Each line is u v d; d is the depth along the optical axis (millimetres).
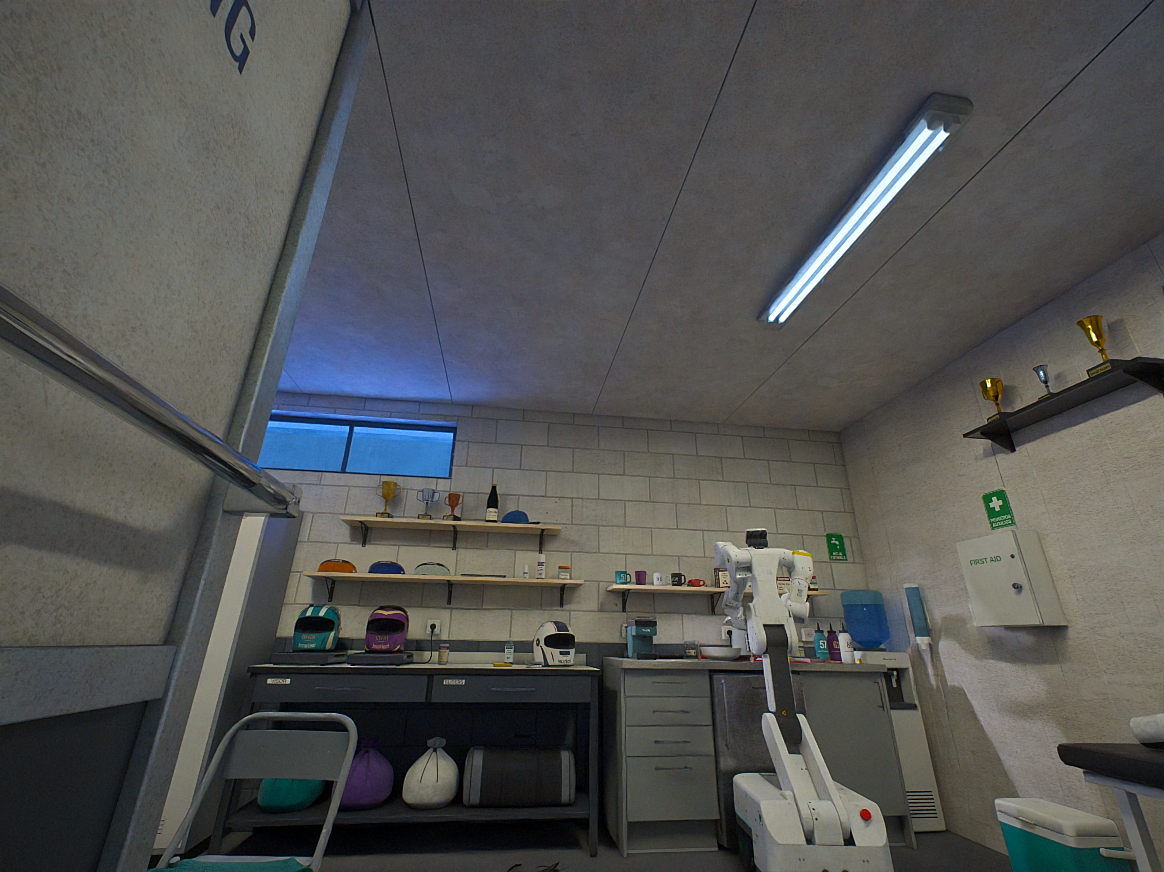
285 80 577
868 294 2671
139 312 381
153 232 390
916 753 3172
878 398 3780
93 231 337
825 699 3012
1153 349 2256
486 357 3325
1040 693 2626
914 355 3219
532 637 3442
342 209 2200
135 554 394
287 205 601
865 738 2962
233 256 497
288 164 597
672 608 3639
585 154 1933
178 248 419
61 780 342
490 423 3973
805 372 3439
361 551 3497
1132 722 1831
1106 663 2352
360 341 3172
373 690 2721
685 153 1922
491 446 3905
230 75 475
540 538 3687
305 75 626
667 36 1556
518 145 1903
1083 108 1746
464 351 3260
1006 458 2884
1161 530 2187
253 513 484
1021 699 2719
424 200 2147
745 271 2521
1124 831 2250
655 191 2085
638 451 4058
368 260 2493
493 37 1566
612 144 1892
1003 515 2877
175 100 405
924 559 3399
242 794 2929
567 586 3568
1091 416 2477
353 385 3724
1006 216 2180
